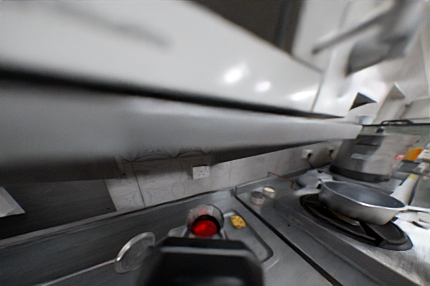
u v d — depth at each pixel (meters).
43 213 0.326
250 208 0.511
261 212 0.480
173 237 0.124
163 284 0.071
